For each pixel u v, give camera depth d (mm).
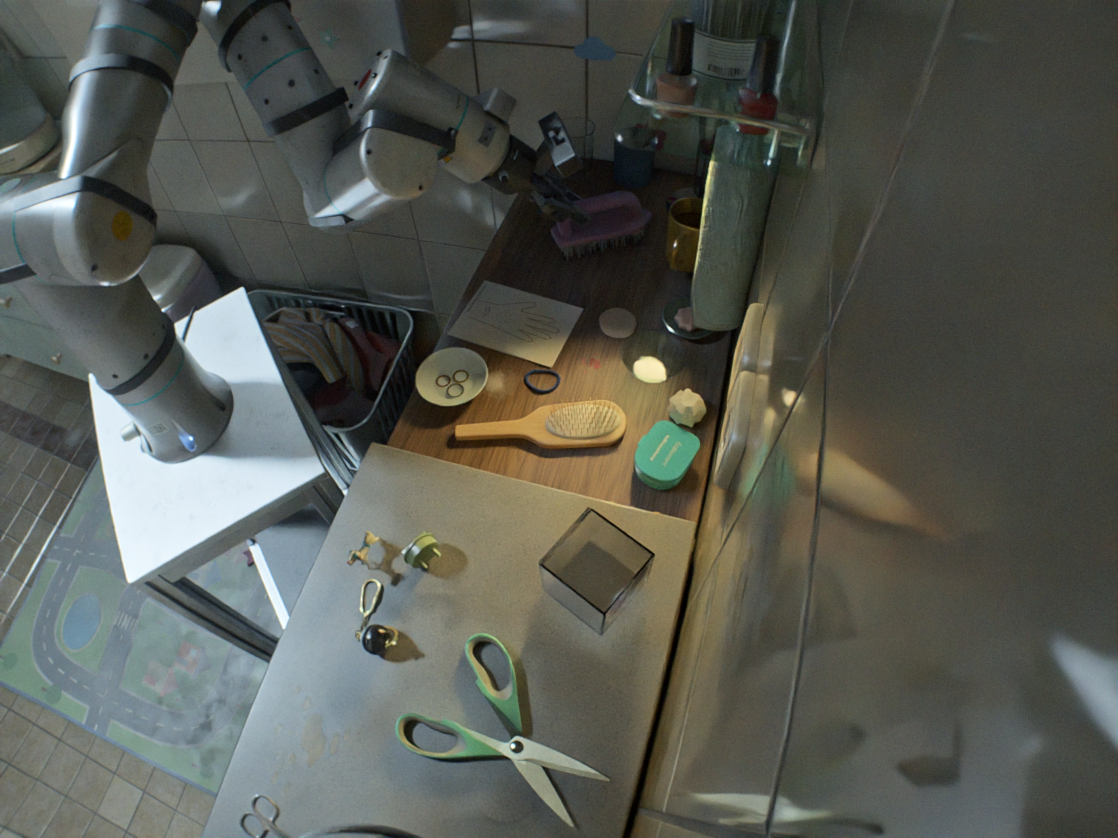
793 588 222
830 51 371
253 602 1462
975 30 123
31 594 1442
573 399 780
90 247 478
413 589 639
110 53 483
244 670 1364
